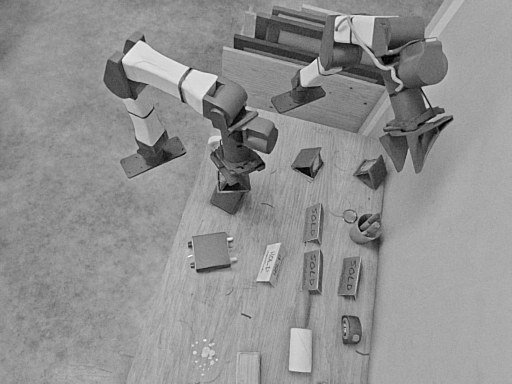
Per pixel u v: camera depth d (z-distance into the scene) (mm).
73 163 2046
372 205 1096
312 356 906
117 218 1935
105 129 2155
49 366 1623
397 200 999
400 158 695
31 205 1923
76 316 1717
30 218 1894
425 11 2862
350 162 1153
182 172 2081
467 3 870
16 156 2033
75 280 1785
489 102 675
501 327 509
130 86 729
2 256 1802
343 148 1173
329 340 925
